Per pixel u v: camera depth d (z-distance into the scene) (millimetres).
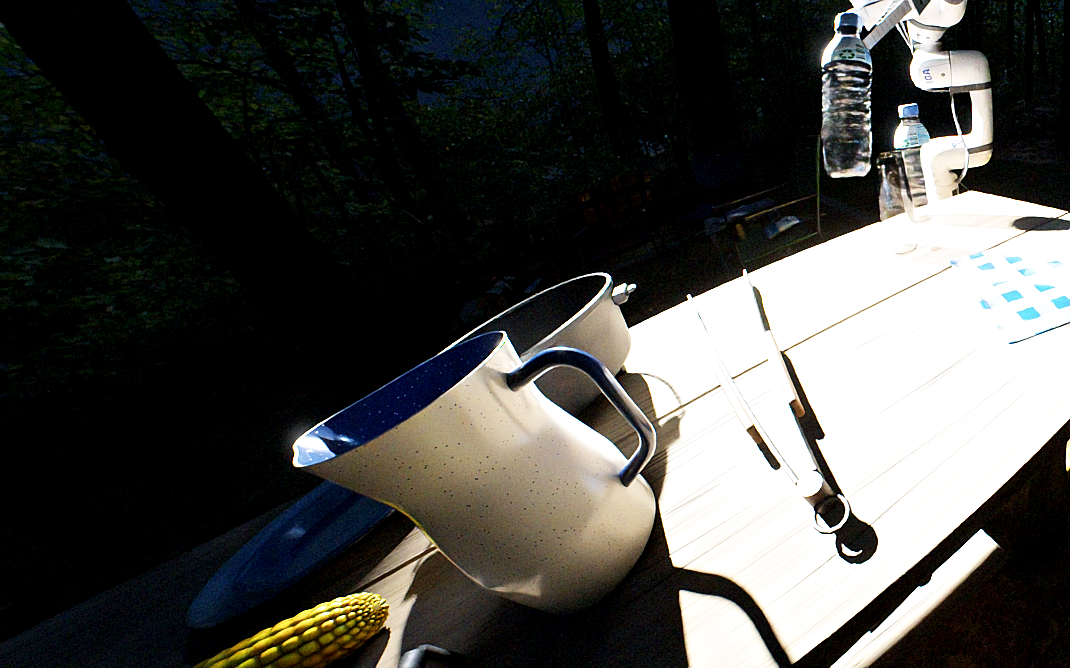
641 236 1893
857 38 354
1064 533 808
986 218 635
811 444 226
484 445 58
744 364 296
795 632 116
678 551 134
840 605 134
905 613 415
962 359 317
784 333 343
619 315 236
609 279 229
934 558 171
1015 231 577
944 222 624
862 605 137
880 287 430
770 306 391
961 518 189
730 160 2439
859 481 205
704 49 2536
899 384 287
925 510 192
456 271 1722
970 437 243
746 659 97
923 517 187
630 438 195
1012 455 230
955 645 564
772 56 5141
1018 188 3532
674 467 184
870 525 179
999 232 575
